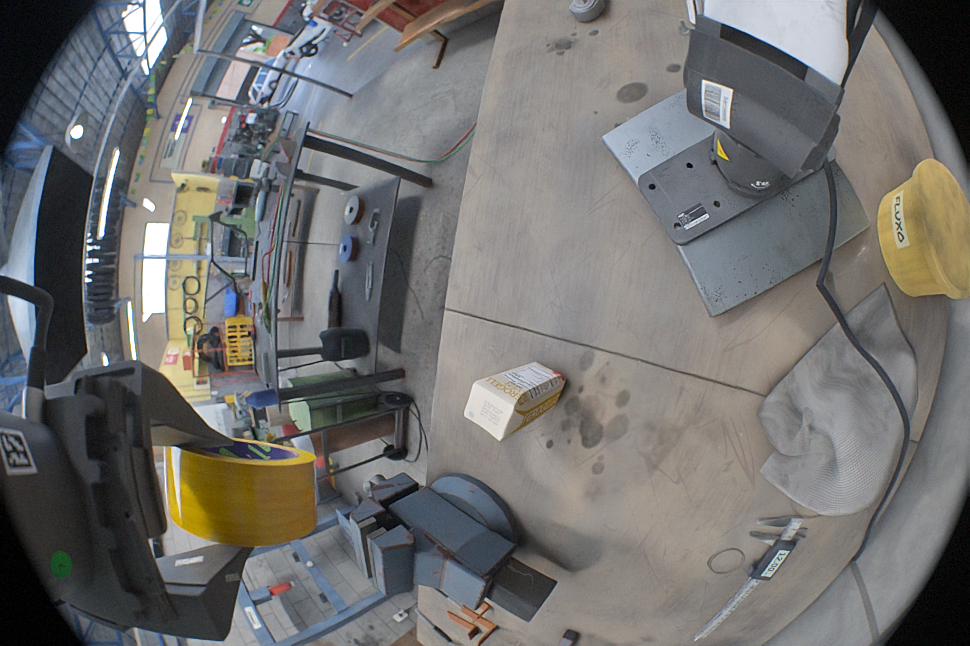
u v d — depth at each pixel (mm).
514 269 311
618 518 245
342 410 1712
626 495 242
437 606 464
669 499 214
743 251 161
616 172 235
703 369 201
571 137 257
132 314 3936
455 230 1519
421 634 550
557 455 290
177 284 5056
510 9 273
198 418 83
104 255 1600
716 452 190
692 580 183
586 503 268
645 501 229
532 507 310
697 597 173
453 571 250
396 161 1841
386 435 1776
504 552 274
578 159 256
